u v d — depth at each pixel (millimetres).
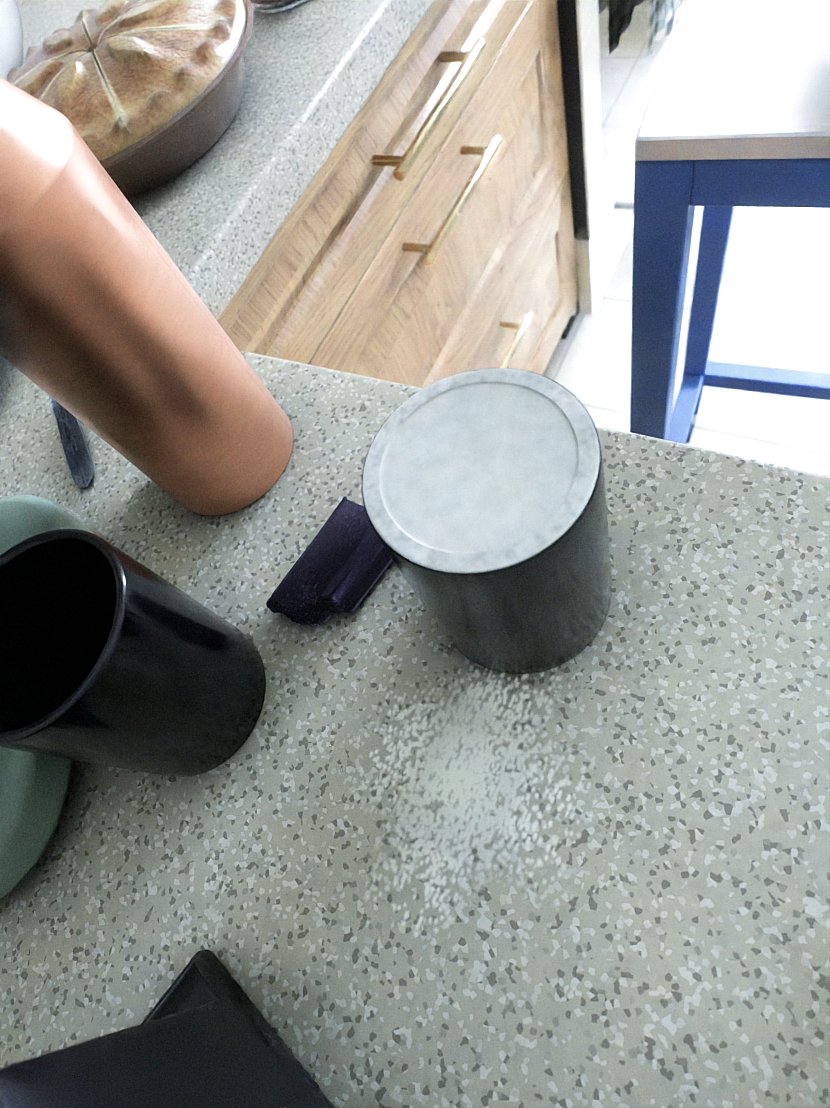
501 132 846
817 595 241
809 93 375
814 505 255
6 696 233
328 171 580
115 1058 167
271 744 277
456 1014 217
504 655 236
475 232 856
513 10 773
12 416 429
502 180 879
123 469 376
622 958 210
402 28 552
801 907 203
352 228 639
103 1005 251
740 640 242
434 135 707
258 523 330
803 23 402
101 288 223
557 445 184
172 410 270
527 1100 202
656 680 244
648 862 220
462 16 689
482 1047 211
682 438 1060
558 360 1456
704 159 397
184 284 262
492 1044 210
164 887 264
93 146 445
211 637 252
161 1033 187
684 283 510
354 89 524
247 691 272
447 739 256
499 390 198
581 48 909
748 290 1392
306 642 293
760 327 1345
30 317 217
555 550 174
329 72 502
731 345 1346
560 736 245
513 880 229
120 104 451
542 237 1058
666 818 224
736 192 409
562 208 1097
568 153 1072
